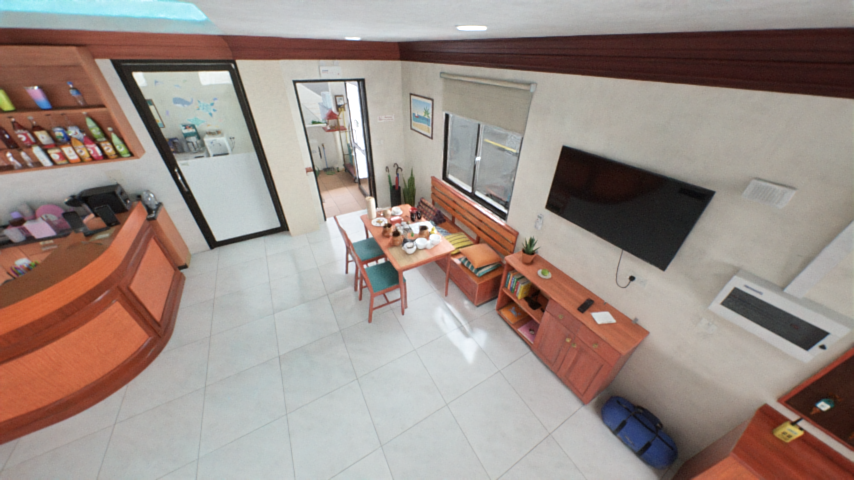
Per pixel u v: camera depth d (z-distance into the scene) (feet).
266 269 12.267
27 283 6.266
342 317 10.154
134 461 6.484
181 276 11.355
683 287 5.745
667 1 2.178
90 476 6.233
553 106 7.208
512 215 9.638
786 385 4.779
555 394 8.000
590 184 6.623
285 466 6.482
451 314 10.378
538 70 7.228
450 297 11.097
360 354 8.931
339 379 8.236
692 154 5.063
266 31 7.276
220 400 7.666
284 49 11.076
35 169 8.733
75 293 6.600
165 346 9.005
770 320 4.591
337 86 20.553
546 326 8.068
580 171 6.756
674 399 6.502
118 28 8.114
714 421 5.893
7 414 6.492
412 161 15.476
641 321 6.698
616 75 5.725
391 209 12.088
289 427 7.157
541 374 8.495
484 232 11.340
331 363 8.652
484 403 7.756
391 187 16.123
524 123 7.948
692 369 6.002
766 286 4.527
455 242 11.300
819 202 3.977
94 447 6.689
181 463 6.478
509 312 10.033
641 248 6.007
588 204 6.803
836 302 4.078
